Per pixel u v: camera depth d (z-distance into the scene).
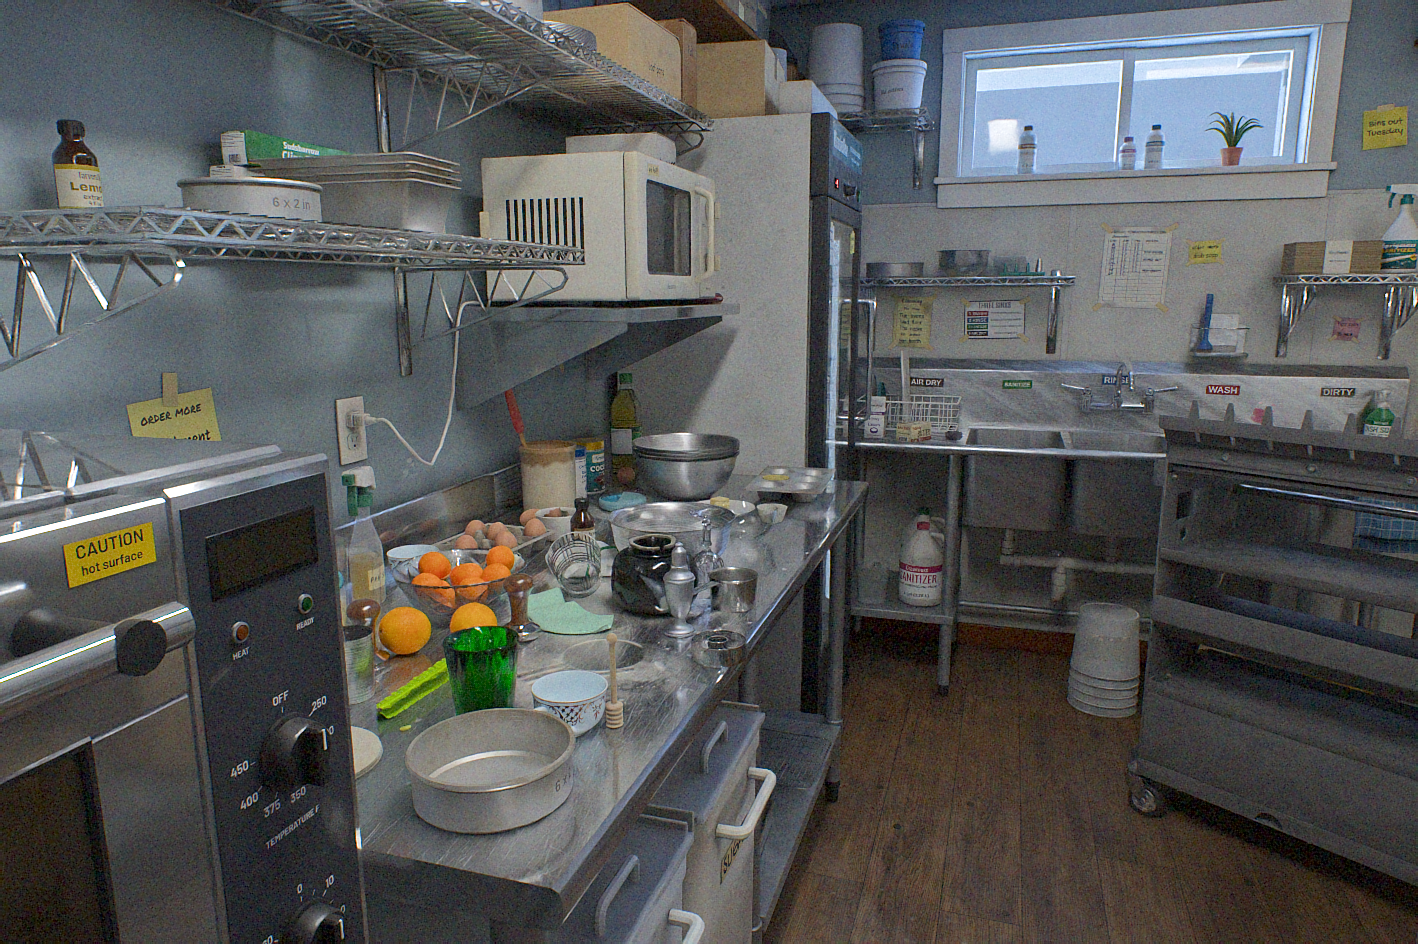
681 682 1.183
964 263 3.220
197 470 0.579
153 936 0.520
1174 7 3.096
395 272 1.738
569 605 1.415
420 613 1.276
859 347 3.623
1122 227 3.262
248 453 0.627
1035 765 2.764
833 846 2.364
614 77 1.762
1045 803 2.559
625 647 1.301
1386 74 2.955
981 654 3.609
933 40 3.340
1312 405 3.146
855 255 2.924
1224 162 3.141
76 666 0.398
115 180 1.194
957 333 3.501
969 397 3.486
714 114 2.529
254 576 0.580
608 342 2.532
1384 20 2.931
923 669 3.468
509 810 0.851
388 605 1.478
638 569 1.397
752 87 2.494
